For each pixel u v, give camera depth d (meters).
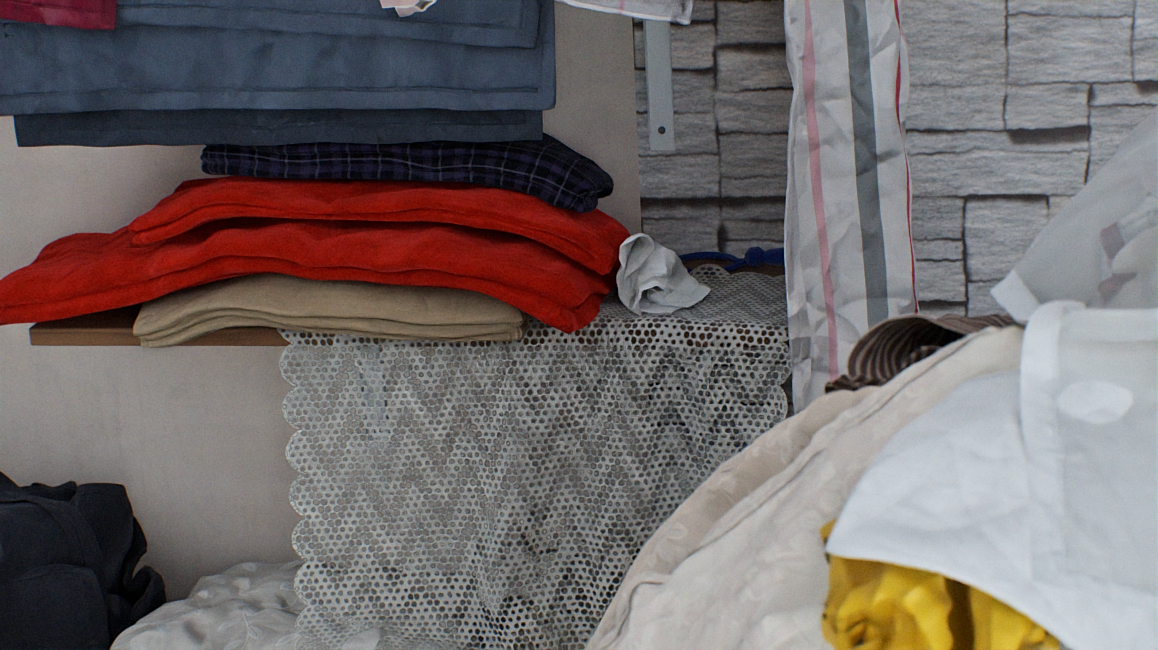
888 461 1.263
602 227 2.644
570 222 2.595
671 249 2.855
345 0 2.502
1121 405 1.274
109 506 2.897
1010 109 2.737
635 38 2.782
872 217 2.541
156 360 3.011
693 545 1.541
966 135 2.754
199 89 2.569
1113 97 2.713
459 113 2.548
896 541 1.212
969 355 1.369
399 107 2.532
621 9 2.394
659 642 1.400
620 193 2.845
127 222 2.960
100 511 2.892
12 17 2.552
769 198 2.816
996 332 1.371
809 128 2.519
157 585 2.881
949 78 2.737
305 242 2.599
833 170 2.531
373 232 2.614
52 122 2.624
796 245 2.530
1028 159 2.751
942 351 1.393
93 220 2.966
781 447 1.507
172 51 2.564
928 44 2.729
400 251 2.570
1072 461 1.242
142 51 2.559
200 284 2.648
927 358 1.401
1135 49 2.693
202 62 2.561
